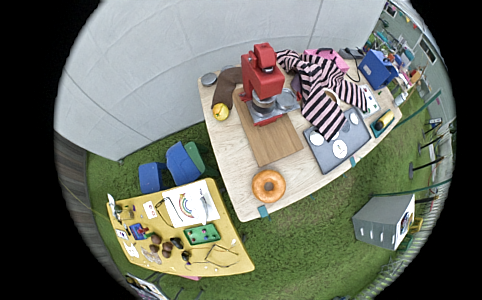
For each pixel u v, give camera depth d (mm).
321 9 460
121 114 581
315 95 492
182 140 1201
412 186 937
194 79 706
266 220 987
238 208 378
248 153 440
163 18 295
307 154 440
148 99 641
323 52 505
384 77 444
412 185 944
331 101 488
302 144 439
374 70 496
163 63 501
